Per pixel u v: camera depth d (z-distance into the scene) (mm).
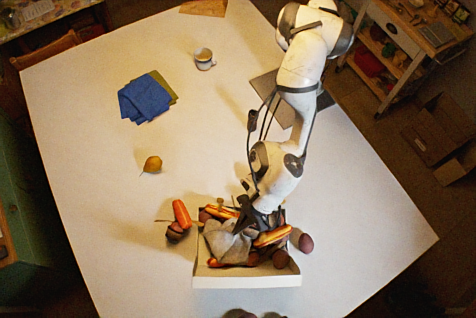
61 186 1249
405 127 2412
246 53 1606
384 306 1918
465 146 2345
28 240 1310
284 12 851
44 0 1915
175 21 1682
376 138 2465
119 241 1172
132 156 1327
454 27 1830
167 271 1137
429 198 2265
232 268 1084
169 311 1076
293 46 808
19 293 1441
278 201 899
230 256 1081
